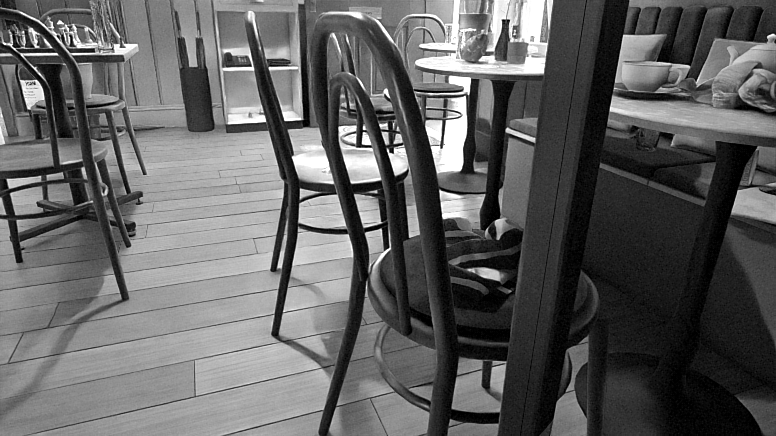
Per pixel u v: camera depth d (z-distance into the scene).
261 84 1.201
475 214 2.369
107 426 1.131
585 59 0.312
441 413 0.689
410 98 0.515
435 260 0.577
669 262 1.519
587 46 0.309
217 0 3.467
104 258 1.894
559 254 0.360
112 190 1.862
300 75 3.867
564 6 0.312
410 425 1.148
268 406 1.196
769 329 1.263
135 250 1.961
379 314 0.798
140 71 3.829
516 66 1.544
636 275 1.645
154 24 3.752
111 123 2.362
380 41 0.526
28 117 3.662
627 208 1.647
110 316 1.536
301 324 1.512
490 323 0.717
